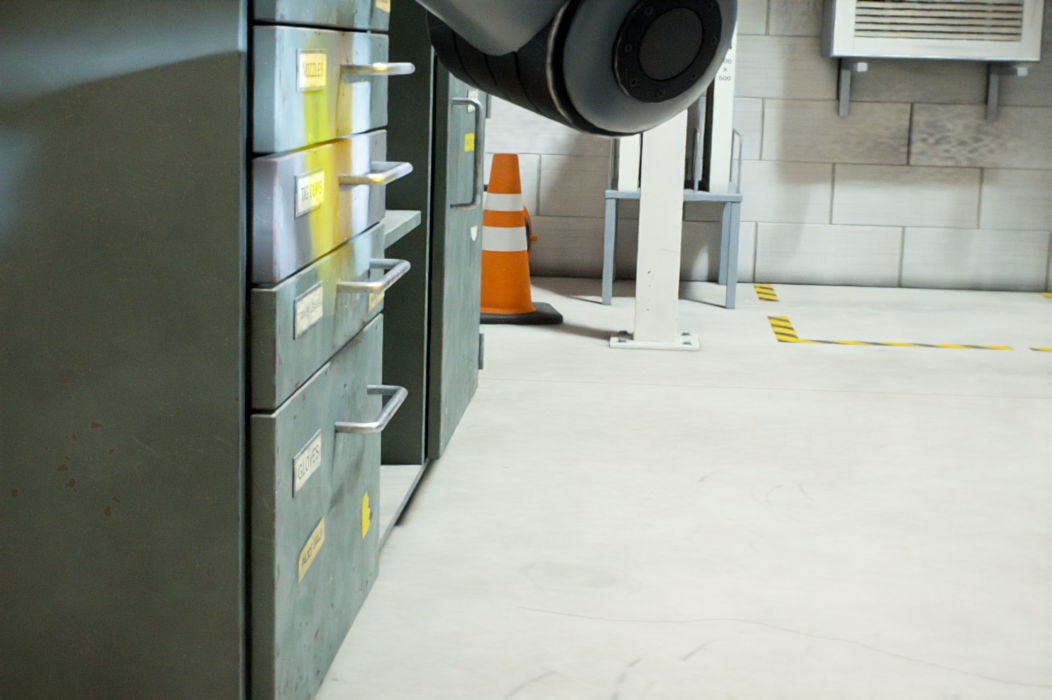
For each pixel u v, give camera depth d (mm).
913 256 5125
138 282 1267
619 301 4724
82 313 1275
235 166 1246
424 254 2348
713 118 4600
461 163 2518
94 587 1315
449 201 2388
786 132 5081
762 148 5095
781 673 1887
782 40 5031
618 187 4729
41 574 1316
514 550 2334
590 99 644
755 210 5131
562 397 3384
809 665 1914
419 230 2343
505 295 4326
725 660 1925
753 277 5172
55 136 1251
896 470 2842
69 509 1304
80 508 1304
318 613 1521
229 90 1236
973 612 2112
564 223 5176
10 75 1245
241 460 1295
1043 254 5098
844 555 2346
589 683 1845
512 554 2315
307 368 1419
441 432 2424
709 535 2430
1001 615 2102
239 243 1258
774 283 5169
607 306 4624
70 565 1313
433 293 2380
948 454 2967
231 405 1280
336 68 1484
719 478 2762
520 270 4338
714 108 4587
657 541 2394
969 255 5113
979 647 1984
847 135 5071
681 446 2983
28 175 1258
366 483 1763
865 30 4774
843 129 5068
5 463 1301
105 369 1282
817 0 5003
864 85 5040
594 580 2209
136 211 1257
